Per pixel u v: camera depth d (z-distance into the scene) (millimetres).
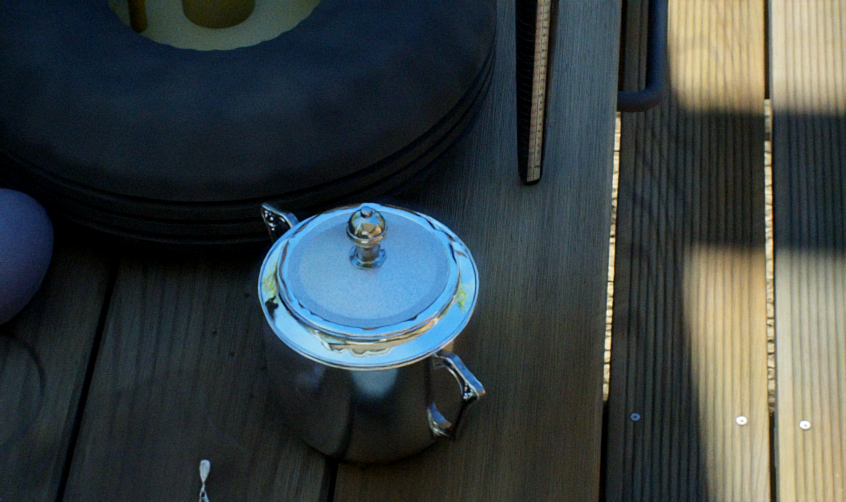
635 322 2227
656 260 2280
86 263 1104
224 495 1013
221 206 1058
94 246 1111
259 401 1048
